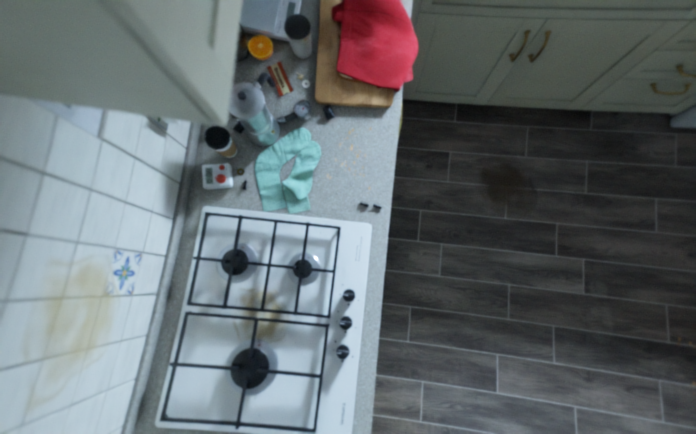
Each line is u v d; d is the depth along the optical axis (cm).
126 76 47.3
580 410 185.6
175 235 105.5
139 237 91.4
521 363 188.8
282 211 109.9
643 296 194.3
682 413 185.9
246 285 105.8
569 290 194.7
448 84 184.3
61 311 72.5
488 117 210.5
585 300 193.9
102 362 85.2
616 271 196.3
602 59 161.2
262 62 117.7
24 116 61.8
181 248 108.1
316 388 101.2
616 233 199.5
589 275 195.9
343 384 101.4
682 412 185.9
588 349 190.1
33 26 40.6
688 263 197.0
